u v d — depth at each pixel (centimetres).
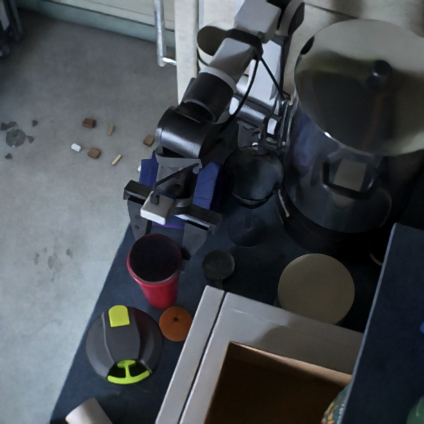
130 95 263.1
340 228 127.0
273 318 106.9
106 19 269.7
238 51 107.4
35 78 266.2
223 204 144.7
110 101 261.9
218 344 105.1
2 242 238.2
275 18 109.0
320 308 121.1
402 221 143.7
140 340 122.8
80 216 242.6
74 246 238.1
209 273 138.4
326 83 107.9
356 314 135.5
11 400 215.9
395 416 76.1
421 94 107.3
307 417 100.3
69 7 269.8
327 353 104.7
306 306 121.2
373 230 128.5
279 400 101.3
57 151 253.0
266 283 137.9
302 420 100.1
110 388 128.9
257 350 97.8
